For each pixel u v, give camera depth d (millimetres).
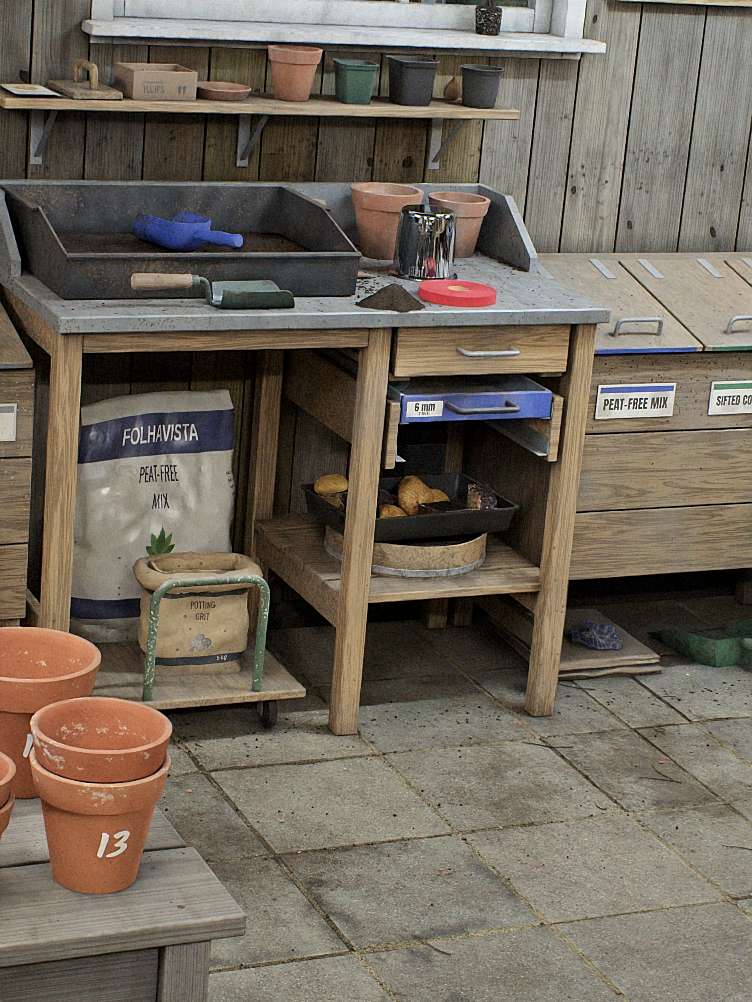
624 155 5133
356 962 3728
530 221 5080
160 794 2153
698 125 5176
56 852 2153
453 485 4962
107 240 4527
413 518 4660
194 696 4451
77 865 2144
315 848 4108
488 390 4811
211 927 2133
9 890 2151
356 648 4541
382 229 4733
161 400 4666
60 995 2107
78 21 4540
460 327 4417
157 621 4355
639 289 4915
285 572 4817
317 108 4604
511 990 3683
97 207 4562
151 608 4344
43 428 4768
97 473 4612
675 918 3967
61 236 4510
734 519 4921
